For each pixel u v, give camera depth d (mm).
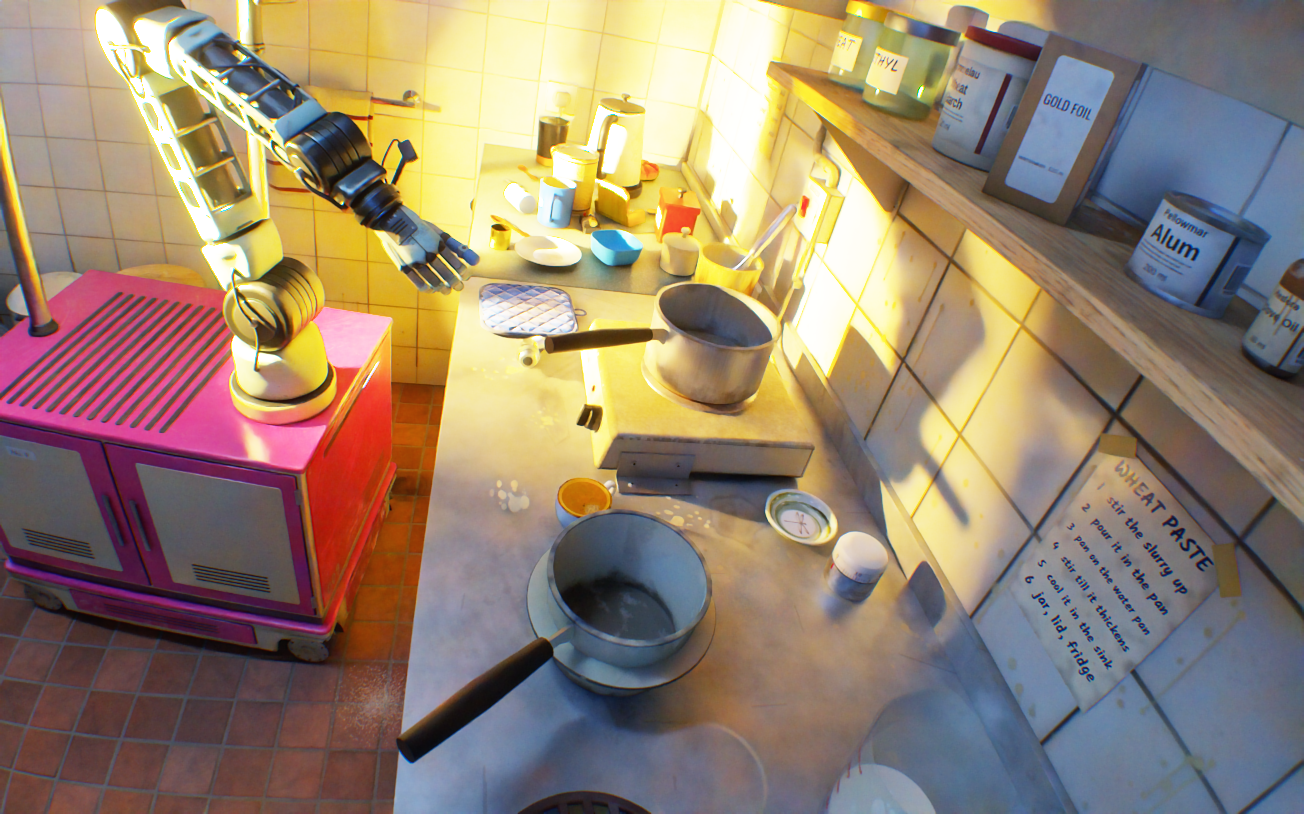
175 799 1164
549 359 1090
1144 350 357
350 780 1284
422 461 2066
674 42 1852
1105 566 578
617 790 569
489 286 1225
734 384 912
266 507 1179
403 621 1612
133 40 854
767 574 809
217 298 1484
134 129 1740
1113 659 556
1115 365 590
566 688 640
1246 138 473
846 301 1075
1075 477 627
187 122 966
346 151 808
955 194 530
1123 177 591
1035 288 694
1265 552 440
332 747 1330
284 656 1467
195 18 838
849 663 725
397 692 1461
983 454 752
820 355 1144
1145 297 412
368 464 1554
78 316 1327
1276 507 436
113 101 1688
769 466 928
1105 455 593
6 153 1061
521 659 535
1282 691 408
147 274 1805
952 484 799
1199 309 408
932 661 746
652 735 617
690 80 1917
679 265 1425
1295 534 419
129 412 1142
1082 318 402
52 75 1615
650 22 1813
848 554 780
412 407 2259
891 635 767
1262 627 433
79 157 1750
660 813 559
